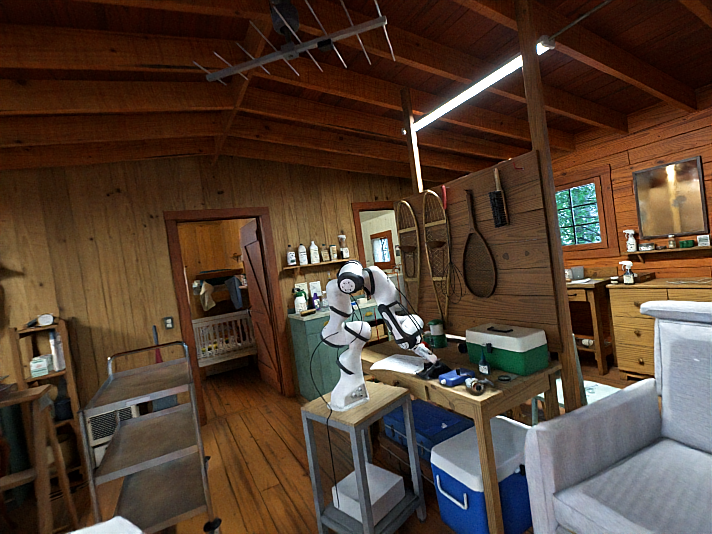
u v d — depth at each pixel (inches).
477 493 60.50
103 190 122.33
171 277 131.33
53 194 115.66
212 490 91.90
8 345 108.79
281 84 96.63
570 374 67.13
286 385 150.28
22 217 111.68
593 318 128.96
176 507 74.17
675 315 54.08
